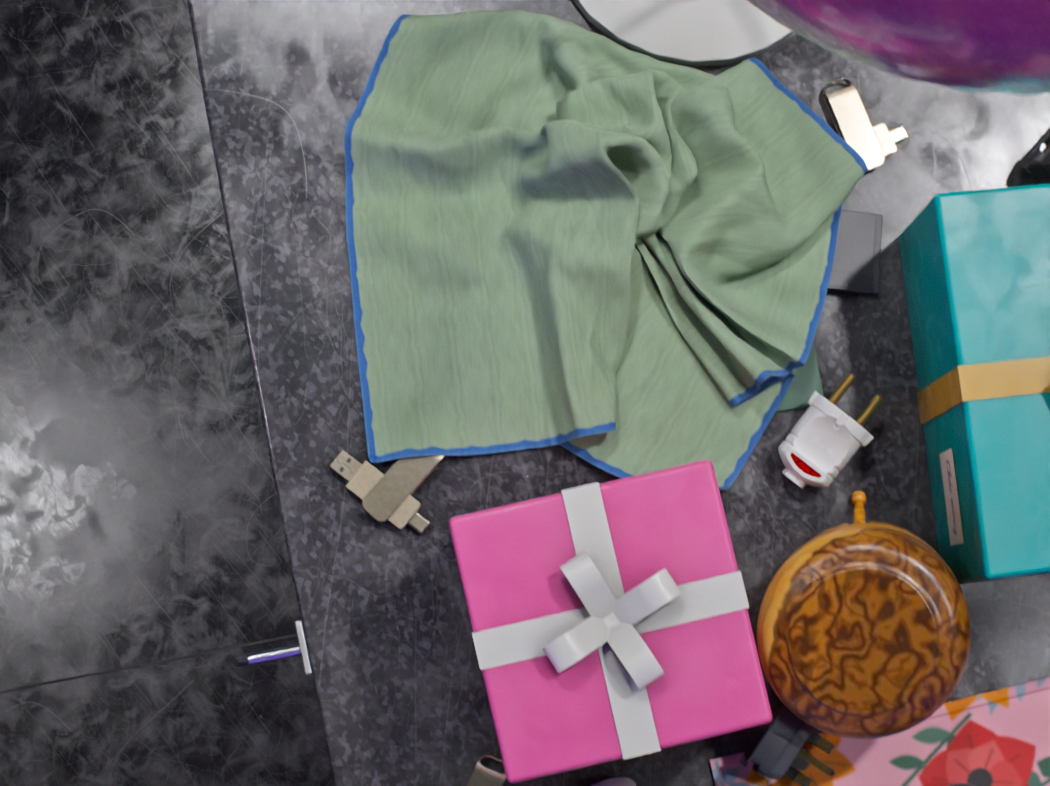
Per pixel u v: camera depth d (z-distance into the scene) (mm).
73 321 1769
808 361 1007
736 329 1000
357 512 1000
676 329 1008
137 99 1802
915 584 886
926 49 435
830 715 900
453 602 992
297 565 996
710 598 862
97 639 1724
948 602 885
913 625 886
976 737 976
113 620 1727
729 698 855
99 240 1781
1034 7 402
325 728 983
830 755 976
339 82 1035
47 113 1801
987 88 459
